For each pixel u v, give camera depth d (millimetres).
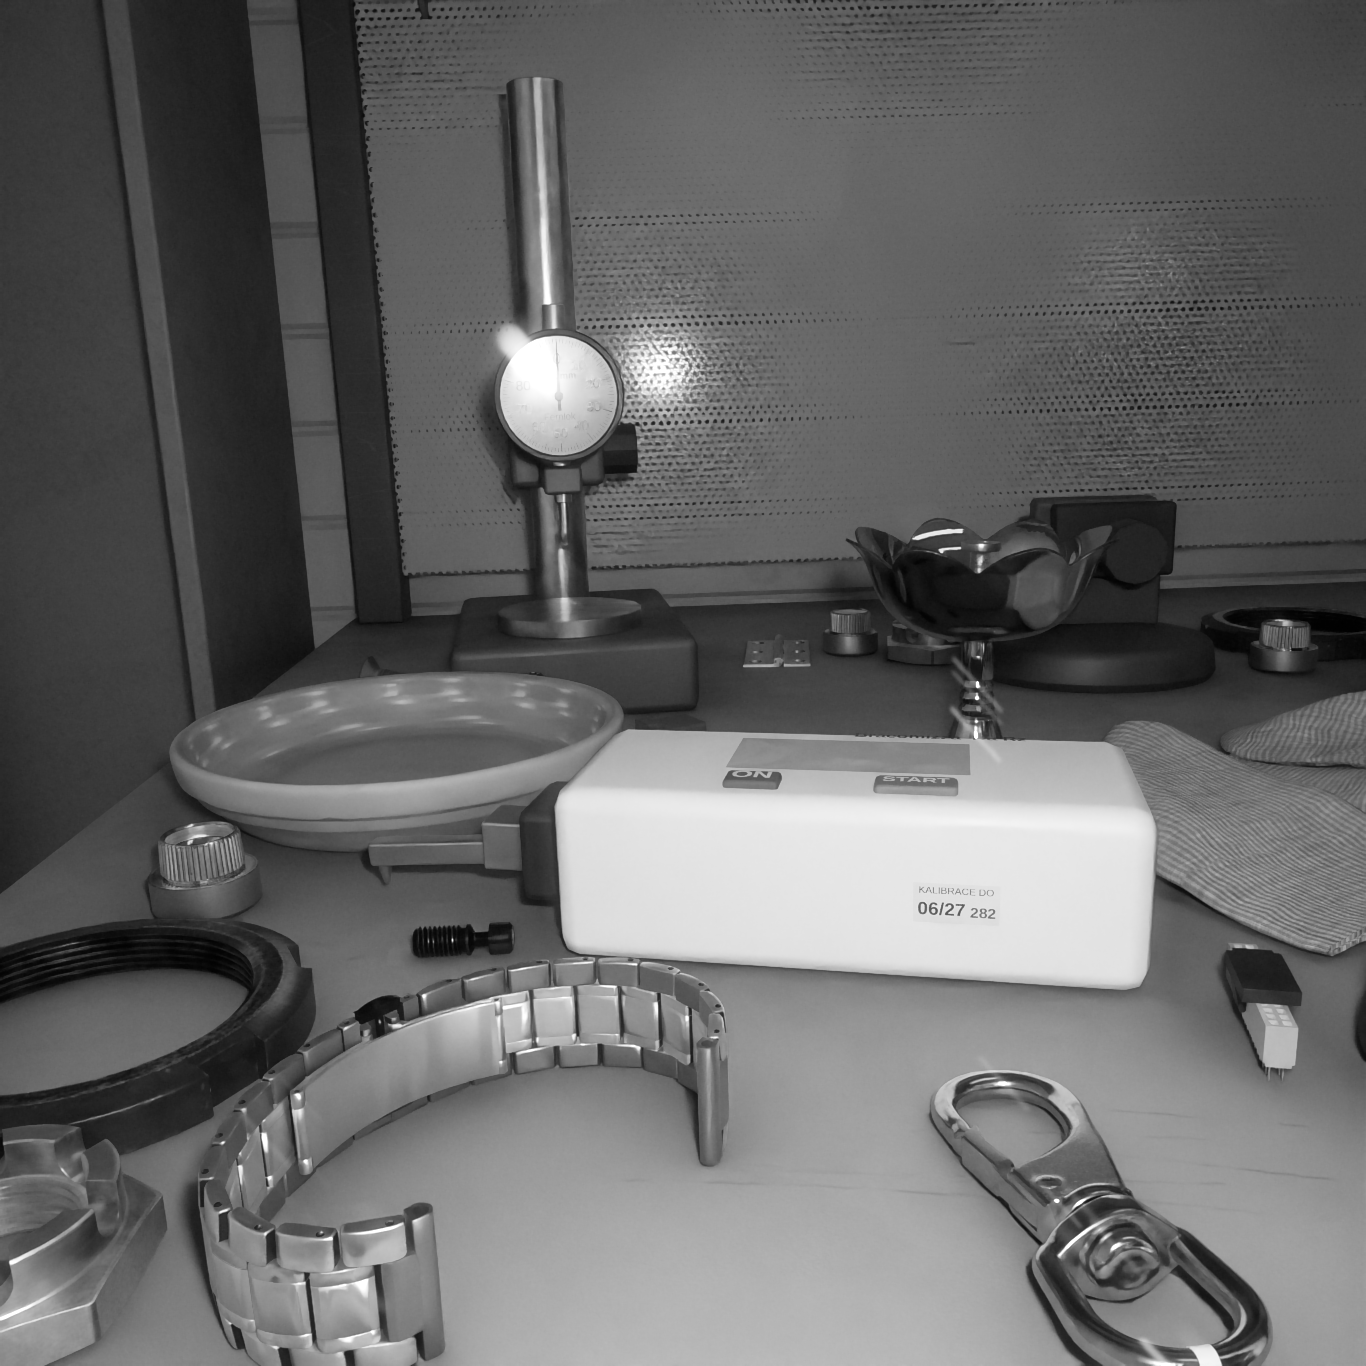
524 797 398
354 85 727
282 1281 178
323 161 736
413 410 820
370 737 502
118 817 438
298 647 805
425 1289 182
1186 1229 209
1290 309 785
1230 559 865
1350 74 753
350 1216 219
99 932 313
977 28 739
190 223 640
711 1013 237
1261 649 595
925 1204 218
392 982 307
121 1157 239
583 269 803
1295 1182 220
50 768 752
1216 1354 165
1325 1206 214
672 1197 222
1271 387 796
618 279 765
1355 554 867
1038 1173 208
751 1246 208
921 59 742
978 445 798
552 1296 198
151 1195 213
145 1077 244
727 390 784
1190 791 382
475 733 504
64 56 660
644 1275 202
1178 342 799
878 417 803
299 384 814
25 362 696
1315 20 784
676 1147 236
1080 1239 189
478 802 384
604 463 638
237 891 347
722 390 784
